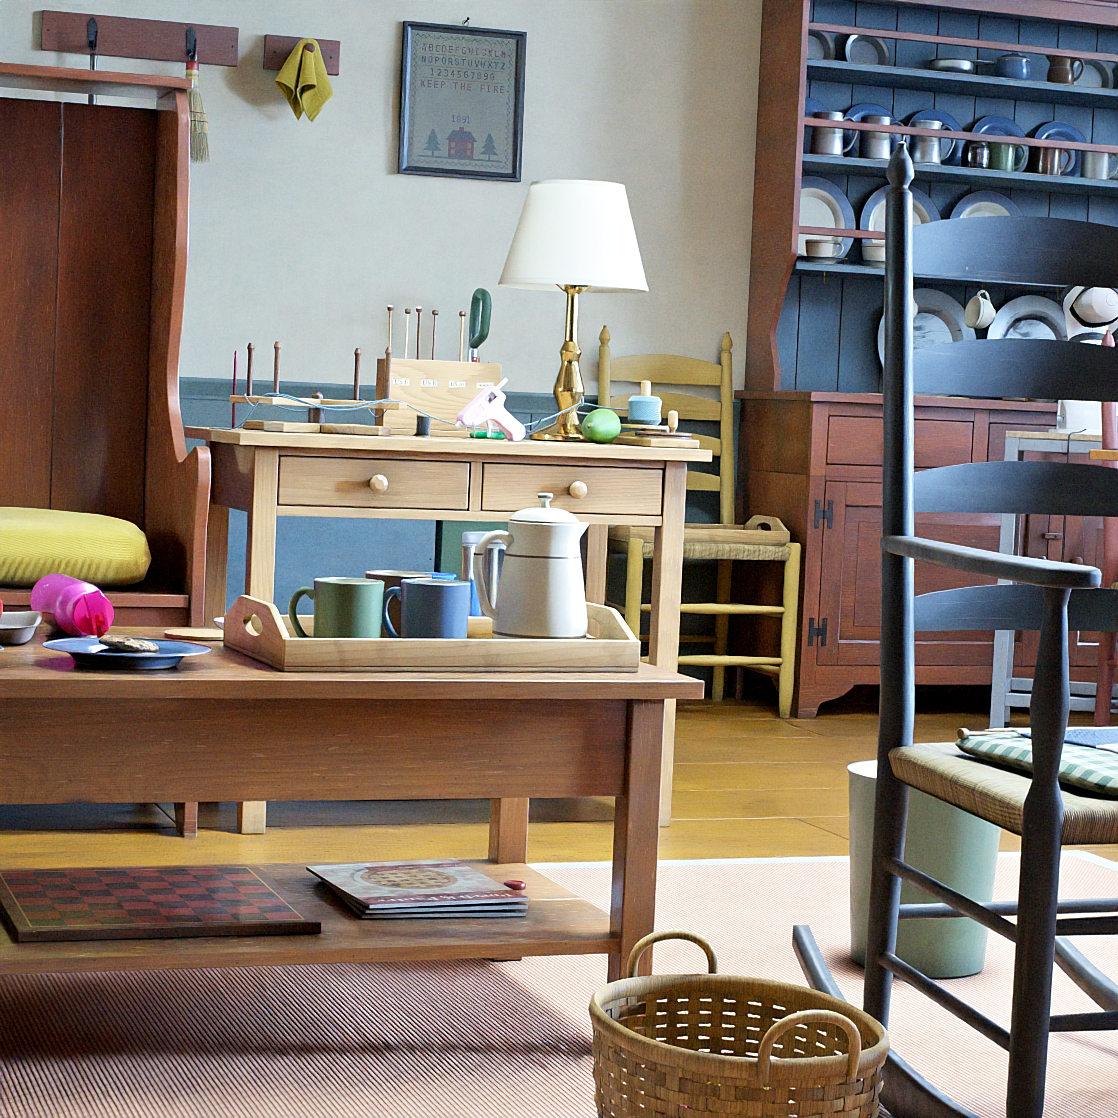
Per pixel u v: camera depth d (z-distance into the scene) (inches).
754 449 262.75
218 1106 104.16
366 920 117.20
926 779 103.82
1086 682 247.80
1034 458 258.14
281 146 247.64
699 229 263.61
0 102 179.79
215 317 246.70
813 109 265.68
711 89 262.89
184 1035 115.49
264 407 249.00
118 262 183.58
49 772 106.18
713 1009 102.22
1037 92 267.71
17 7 237.85
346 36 249.06
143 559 167.90
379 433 176.82
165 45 242.17
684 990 101.89
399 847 168.33
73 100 240.34
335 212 250.02
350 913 118.65
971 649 257.31
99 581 167.29
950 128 263.67
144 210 183.94
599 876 159.74
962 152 265.86
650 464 178.96
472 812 184.15
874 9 267.93
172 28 242.27
